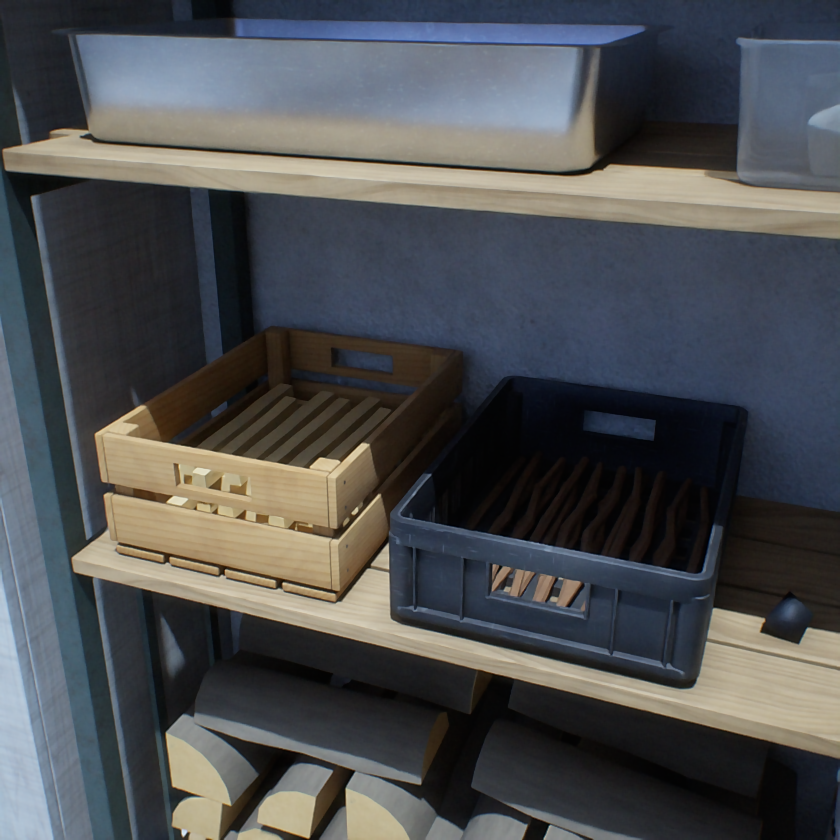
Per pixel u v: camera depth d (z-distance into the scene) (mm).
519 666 937
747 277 1150
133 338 1306
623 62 845
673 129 1040
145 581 1077
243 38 838
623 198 735
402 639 977
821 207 697
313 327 1390
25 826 1324
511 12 1133
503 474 1260
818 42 1035
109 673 1369
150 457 1035
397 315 1335
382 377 1330
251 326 1404
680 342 1208
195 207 1385
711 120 1100
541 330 1268
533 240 1226
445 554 942
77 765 1333
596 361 1257
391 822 1172
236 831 1333
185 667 1556
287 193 834
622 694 906
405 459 1158
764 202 713
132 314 1296
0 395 1099
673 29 1079
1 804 1339
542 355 1281
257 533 1022
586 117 783
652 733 1218
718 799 1196
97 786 1245
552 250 1222
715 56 1074
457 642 965
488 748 1158
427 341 1333
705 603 858
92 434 1257
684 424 1210
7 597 1160
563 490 1177
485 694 1429
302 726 1223
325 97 849
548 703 1261
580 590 1024
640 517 1161
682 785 1350
